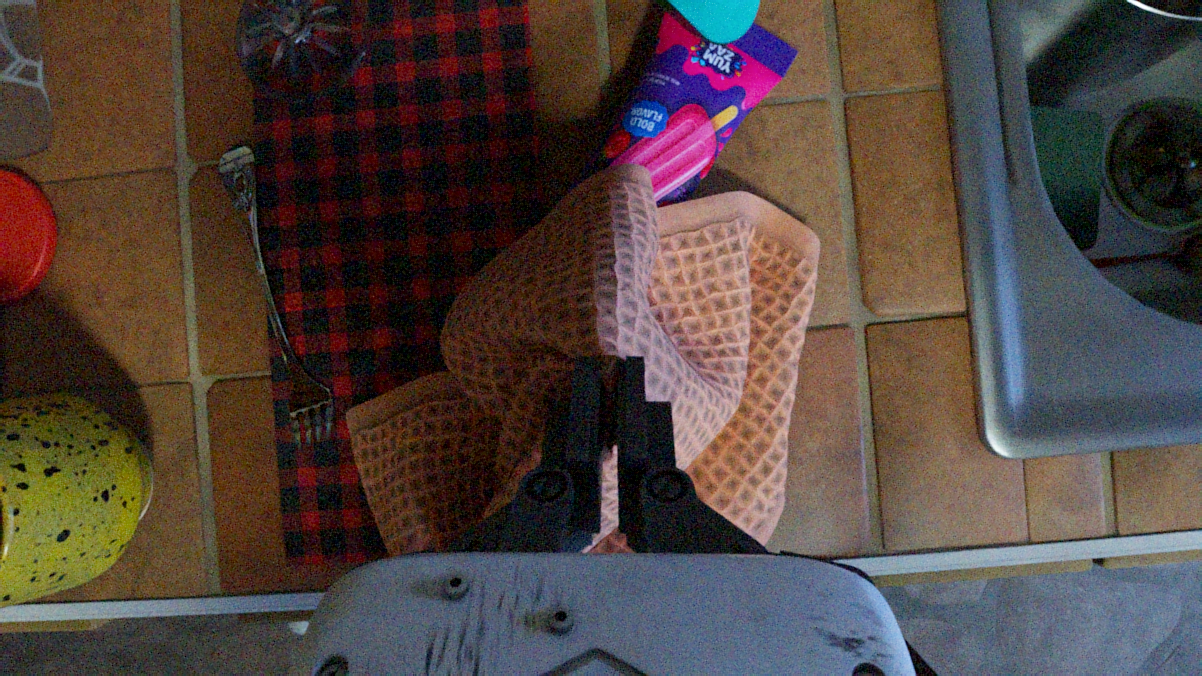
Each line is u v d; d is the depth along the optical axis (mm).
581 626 109
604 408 184
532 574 117
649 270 245
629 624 109
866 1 303
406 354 310
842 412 301
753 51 292
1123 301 291
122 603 321
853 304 304
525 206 308
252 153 316
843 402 301
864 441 303
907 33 302
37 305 325
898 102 302
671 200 281
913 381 300
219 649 1268
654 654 104
